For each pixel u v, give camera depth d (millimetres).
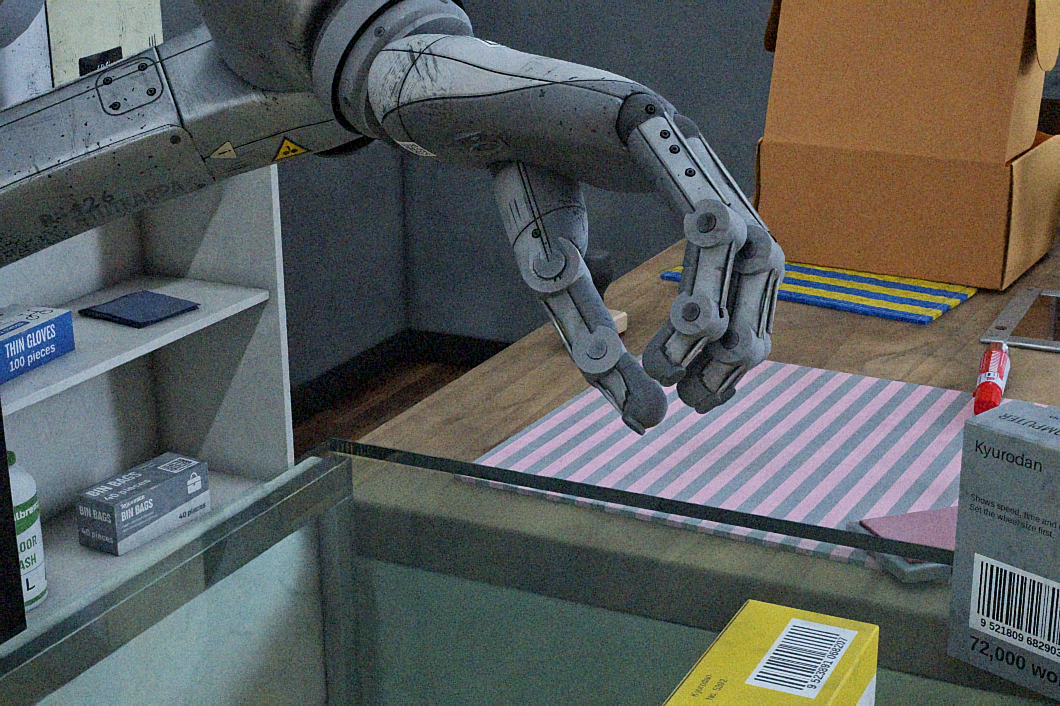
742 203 577
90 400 3232
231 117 698
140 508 3044
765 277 567
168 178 714
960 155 1477
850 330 1401
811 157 1549
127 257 3274
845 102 1528
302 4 620
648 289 1523
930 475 1093
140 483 3079
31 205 698
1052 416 737
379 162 4096
